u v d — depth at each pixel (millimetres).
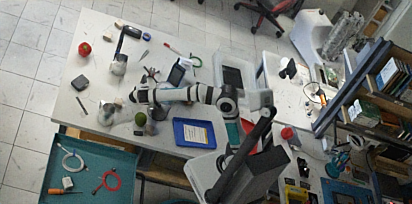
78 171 2179
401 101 2595
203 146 2552
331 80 3374
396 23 5451
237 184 2102
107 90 2542
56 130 3191
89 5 4133
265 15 5044
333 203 2742
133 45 2848
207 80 2928
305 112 3171
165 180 3098
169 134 2532
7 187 2779
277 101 3118
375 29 5804
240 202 2214
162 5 4570
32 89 3314
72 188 2111
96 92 2501
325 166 2909
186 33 4449
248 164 2019
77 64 2567
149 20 4344
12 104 3163
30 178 2886
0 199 2711
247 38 4813
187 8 4708
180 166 3216
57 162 2160
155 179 3288
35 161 2975
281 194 2629
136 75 2702
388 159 3136
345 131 3028
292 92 3248
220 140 2659
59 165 2155
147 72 2754
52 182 2086
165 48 2952
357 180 2965
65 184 2080
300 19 4935
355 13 4624
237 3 5038
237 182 2099
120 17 4203
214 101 2026
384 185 2964
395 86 2540
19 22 3659
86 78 2499
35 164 2962
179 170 3192
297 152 2892
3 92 3190
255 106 1764
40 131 3130
